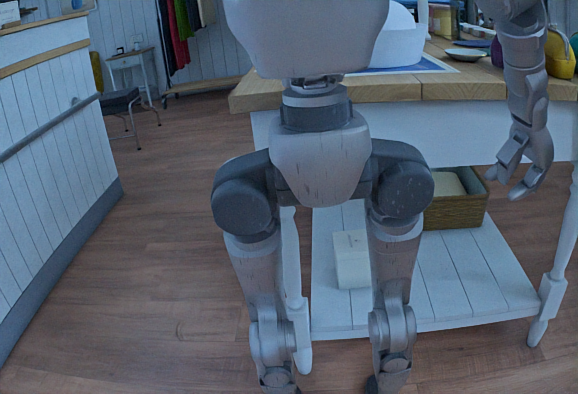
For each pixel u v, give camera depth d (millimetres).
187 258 1619
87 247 1755
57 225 1582
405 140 739
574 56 629
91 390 1029
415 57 767
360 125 511
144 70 3880
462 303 984
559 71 646
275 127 535
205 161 2523
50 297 1433
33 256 1387
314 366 1093
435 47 994
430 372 1017
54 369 1095
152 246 1720
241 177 559
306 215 1830
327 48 441
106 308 1369
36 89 1427
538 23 400
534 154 560
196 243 1712
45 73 1483
